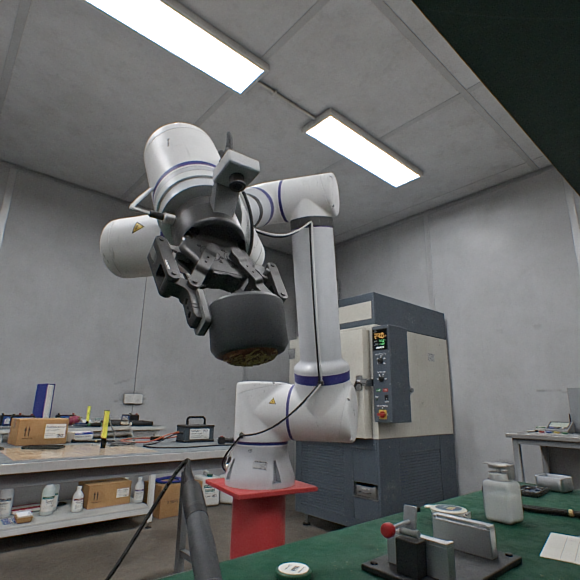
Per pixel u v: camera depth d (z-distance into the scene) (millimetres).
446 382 3714
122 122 3025
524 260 3501
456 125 3005
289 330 5428
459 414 3678
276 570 512
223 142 3248
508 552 581
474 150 3295
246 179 418
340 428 1068
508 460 3308
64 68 2537
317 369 1084
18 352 3360
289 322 5454
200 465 1714
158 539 2933
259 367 4989
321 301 1096
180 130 520
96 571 2363
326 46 2357
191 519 322
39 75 2595
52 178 3782
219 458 1779
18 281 3452
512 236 3614
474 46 259
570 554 608
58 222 3750
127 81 2635
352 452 3082
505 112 2862
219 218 414
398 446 3070
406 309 3486
